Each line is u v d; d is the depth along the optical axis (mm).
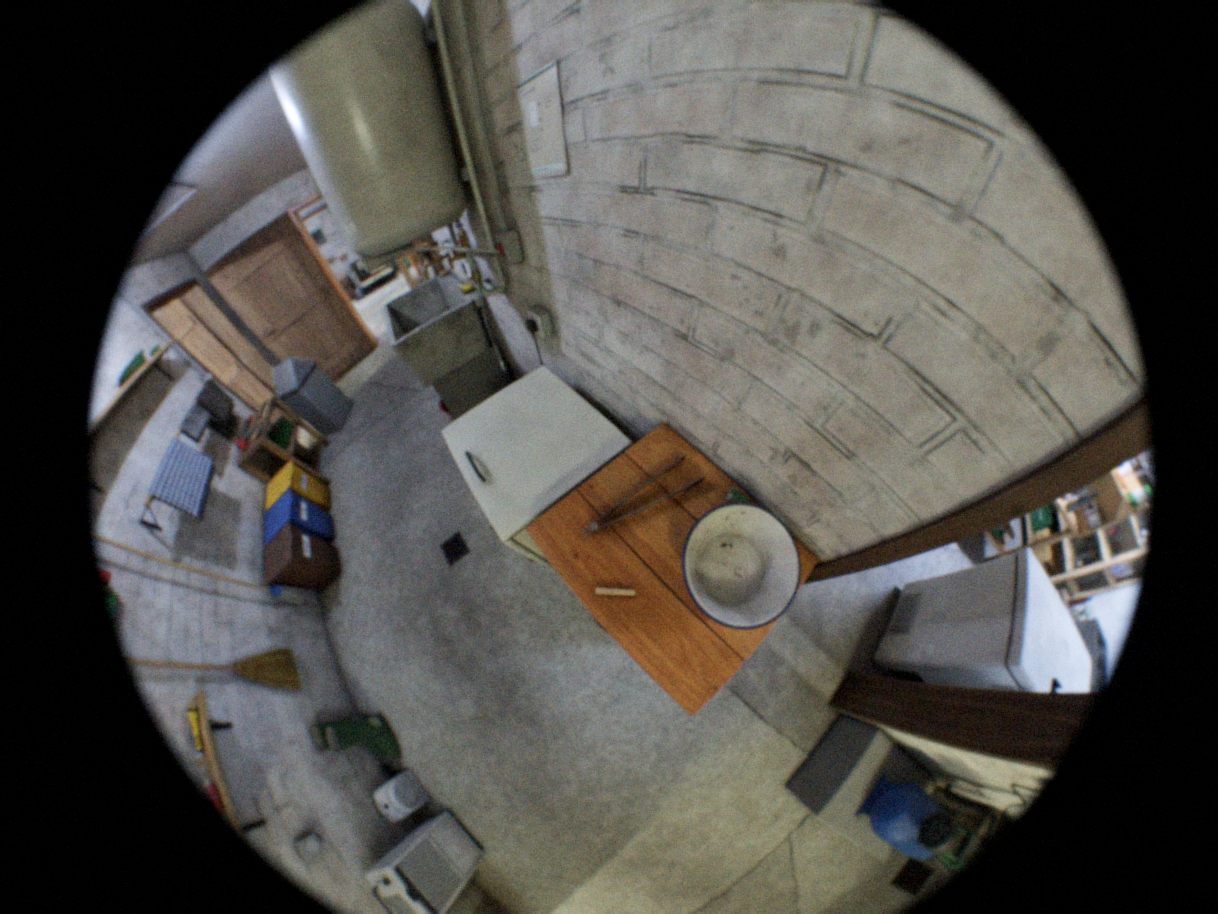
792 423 374
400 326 1488
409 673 972
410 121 245
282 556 833
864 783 443
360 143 213
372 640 1032
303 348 1737
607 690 1010
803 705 891
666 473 592
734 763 780
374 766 605
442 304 1627
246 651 427
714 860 473
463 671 1018
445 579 1259
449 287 1296
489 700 954
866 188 116
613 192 317
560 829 605
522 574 1294
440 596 1209
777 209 193
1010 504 124
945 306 125
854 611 1106
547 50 133
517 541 652
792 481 443
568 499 564
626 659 1087
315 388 1512
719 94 123
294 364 1260
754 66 81
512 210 524
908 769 407
